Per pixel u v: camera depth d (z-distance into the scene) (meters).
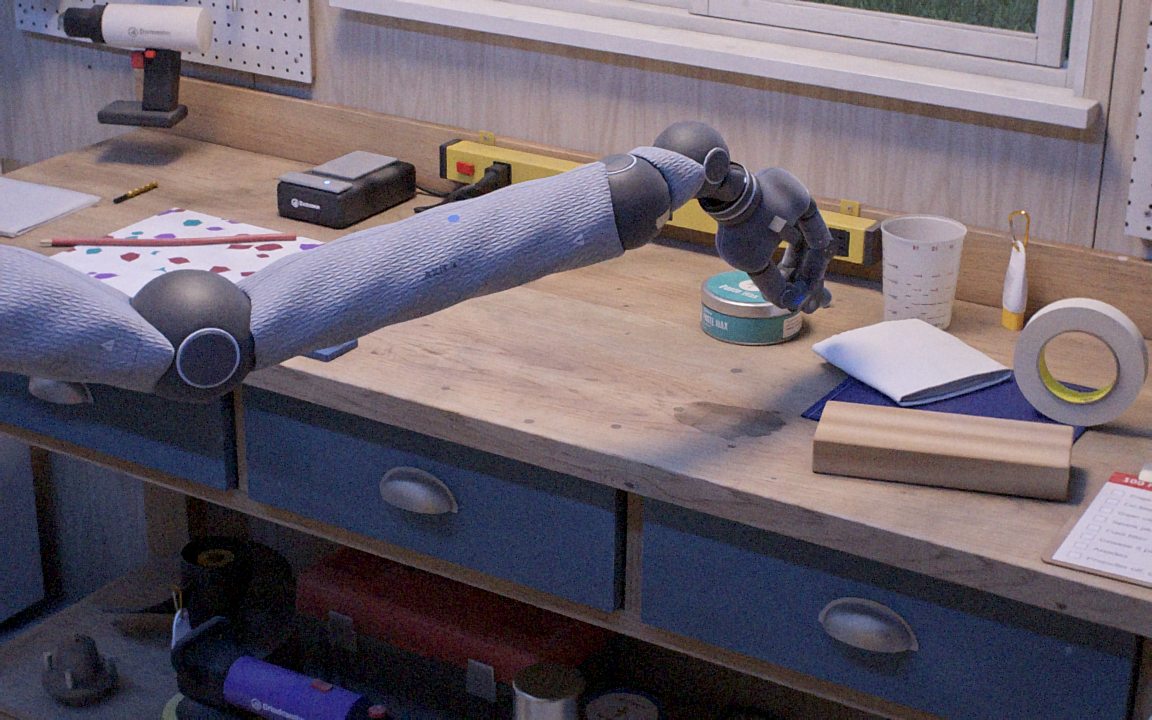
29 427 2.556
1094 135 2.300
